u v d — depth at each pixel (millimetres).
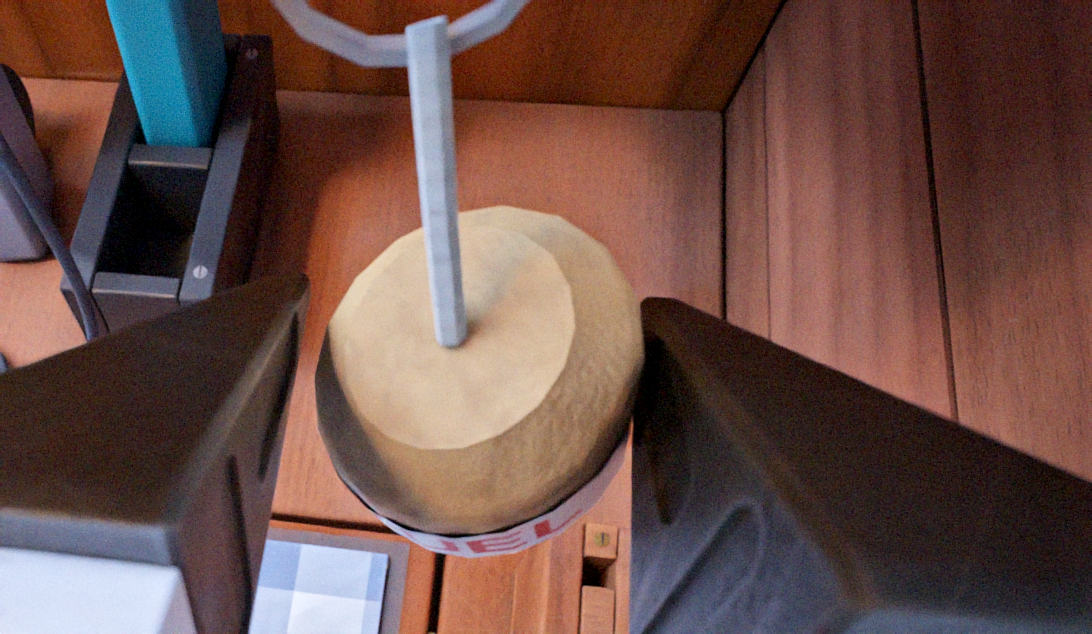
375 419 76
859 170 264
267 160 384
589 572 279
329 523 345
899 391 226
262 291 82
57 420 54
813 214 291
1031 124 190
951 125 220
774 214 323
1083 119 175
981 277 200
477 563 327
